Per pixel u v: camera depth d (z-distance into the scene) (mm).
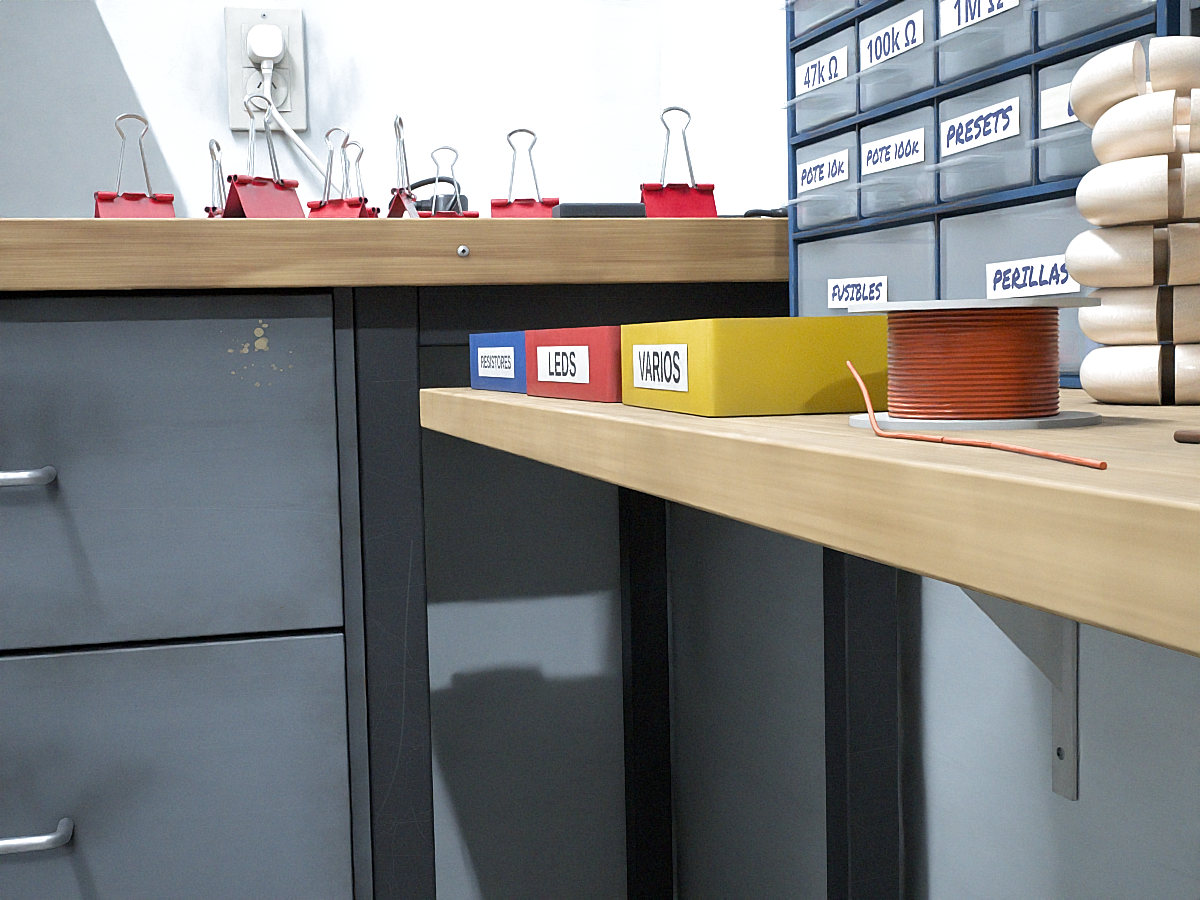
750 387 467
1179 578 214
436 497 1589
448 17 1562
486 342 804
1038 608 250
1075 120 629
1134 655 856
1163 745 834
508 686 1623
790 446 349
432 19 1557
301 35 1516
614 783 1661
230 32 1498
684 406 493
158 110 1492
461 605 1604
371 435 965
